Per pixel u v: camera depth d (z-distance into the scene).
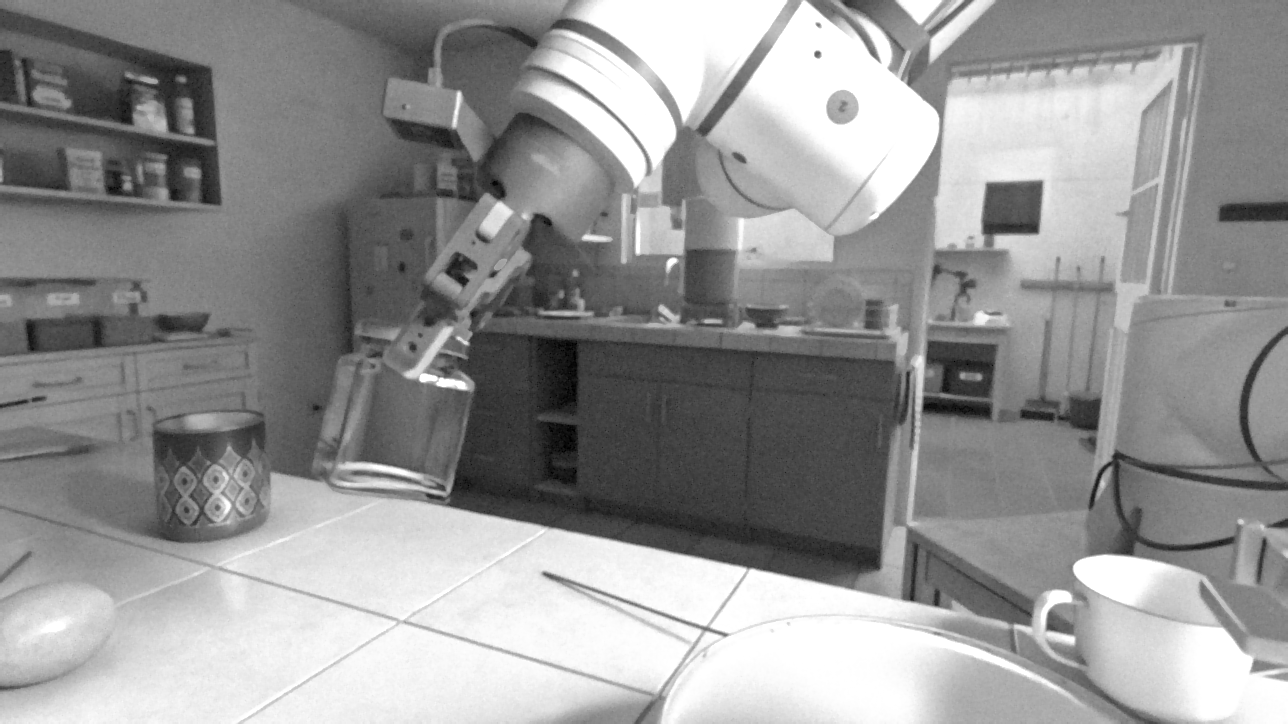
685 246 3.034
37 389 2.190
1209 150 2.583
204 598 0.526
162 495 0.618
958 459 4.341
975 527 0.838
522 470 3.333
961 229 5.927
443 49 3.894
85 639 0.420
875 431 2.629
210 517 0.621
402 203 3.354
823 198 0.442
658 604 0.529
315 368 3.545
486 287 0.386
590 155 0.401
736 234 2.986
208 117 2.754
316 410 3.565
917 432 2.769
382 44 3.779
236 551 0.610
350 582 0.555
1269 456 0.598
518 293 3.641
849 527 2.715
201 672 0.433
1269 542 0.261
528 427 3.288
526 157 0.393
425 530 0.665
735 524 2.981
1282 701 0.432
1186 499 0.678
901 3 0.540
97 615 0.428
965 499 3.579
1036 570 0.722
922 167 2.979
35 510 0.700
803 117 0.414
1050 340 5.697
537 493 3.363
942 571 0.782
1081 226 5.574
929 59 0.561
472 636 0.479
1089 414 5.229
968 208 5.886
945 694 0.347
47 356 2.191
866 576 2.649
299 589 0.543
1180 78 2.695
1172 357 0.681
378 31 3.622
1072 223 5.596
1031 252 5.737
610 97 0.387
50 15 2.451
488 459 3.360
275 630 0.483
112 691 0.414
